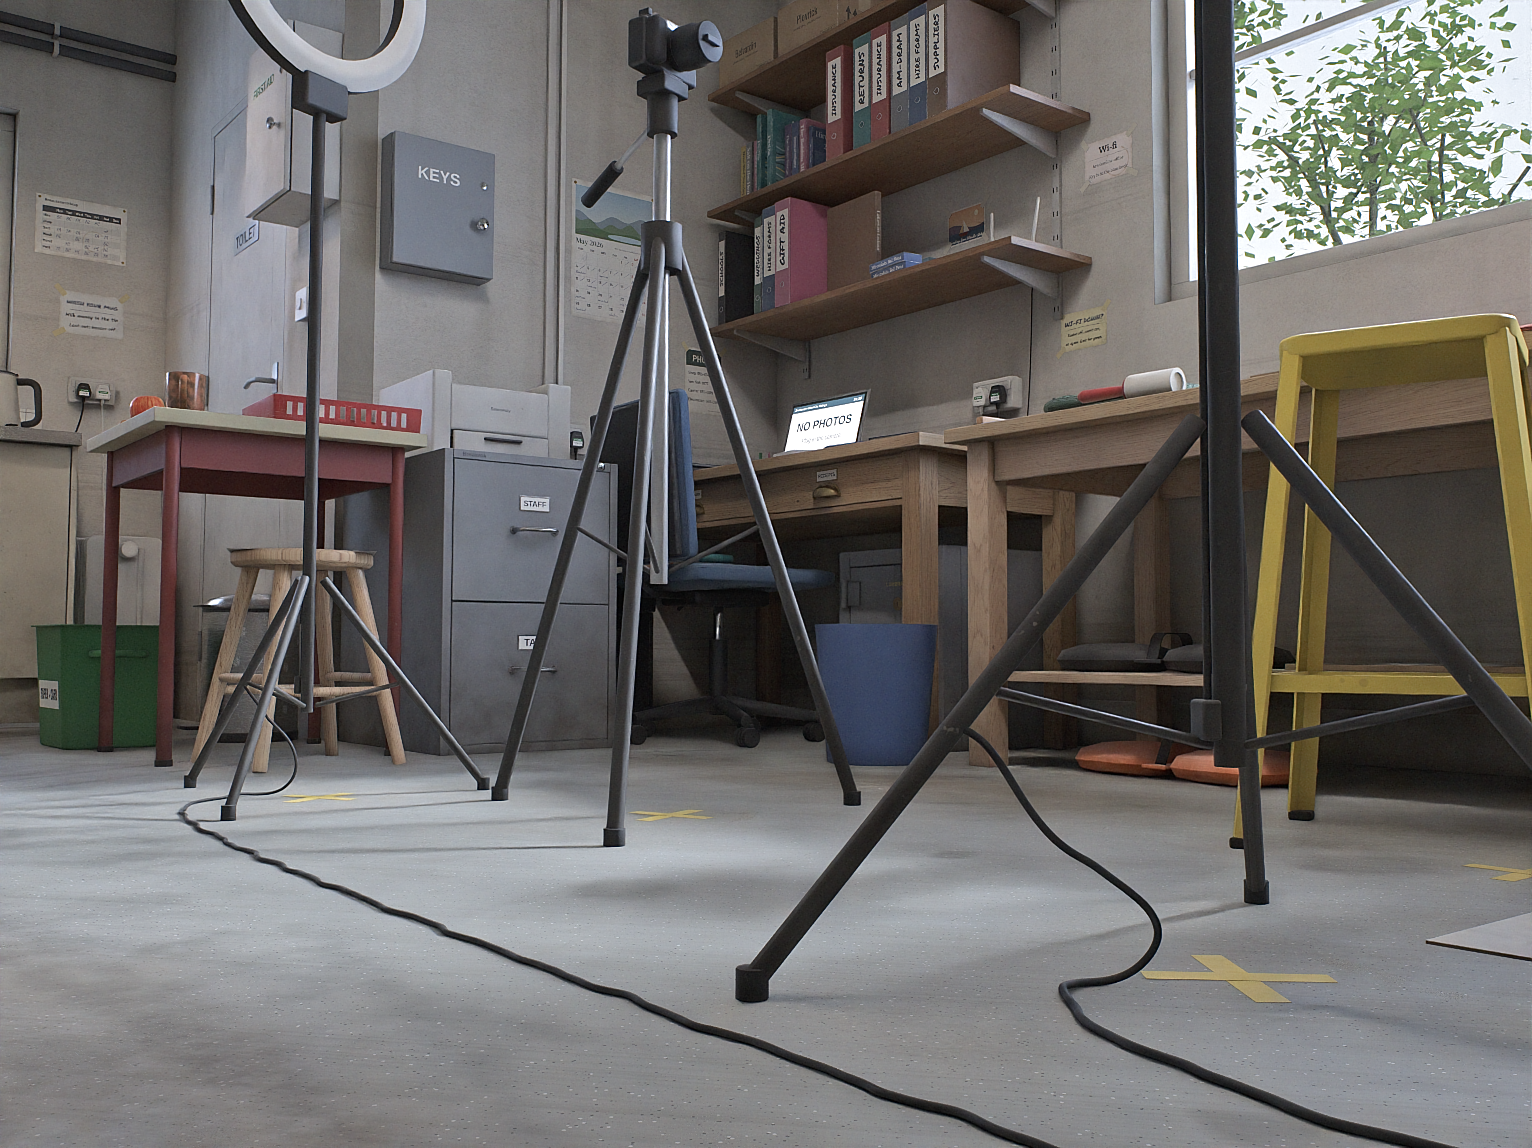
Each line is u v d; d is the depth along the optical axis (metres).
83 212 4.923
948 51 3.615
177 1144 0.691
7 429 4.189
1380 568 0.945
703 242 4.473
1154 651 2.862
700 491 3.899
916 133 3.708
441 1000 0.975
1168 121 3.515
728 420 2.143
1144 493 1.034
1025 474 2.885
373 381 3.771
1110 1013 0.946
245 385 4.141
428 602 3.255
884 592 3.512
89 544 4.516
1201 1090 0.781
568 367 4.146
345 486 3.455
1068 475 3.134
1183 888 1.443
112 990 1.000
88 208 4.934
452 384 3.404
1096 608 3.553
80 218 4.916
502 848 1.715
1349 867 1.586
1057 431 2.822
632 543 1.890
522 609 3.320
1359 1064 0.831
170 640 2.884
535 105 4.117
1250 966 1.088
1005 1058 0.841
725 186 4.538
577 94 4.207
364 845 1.737
